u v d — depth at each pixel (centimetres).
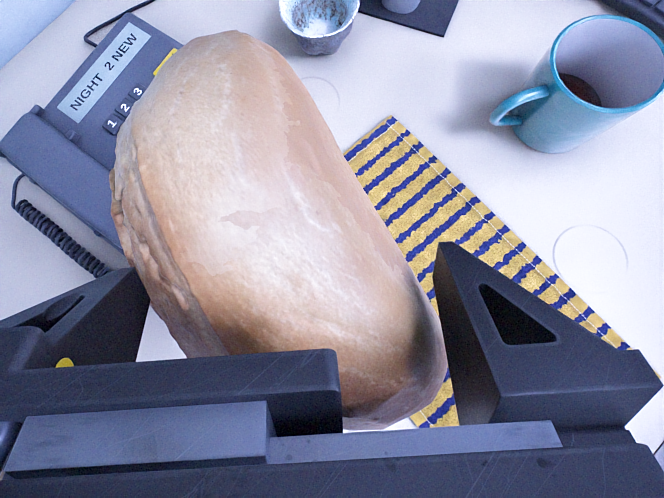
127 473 6.2
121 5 49.6
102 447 6.7
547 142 37.5
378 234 12.8
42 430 7.0
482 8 44.0
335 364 7.2
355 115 42.8
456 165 40.4
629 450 5.8
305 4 43.1
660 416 33.6
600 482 5.5
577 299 36.0
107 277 12.2
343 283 11.0
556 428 10.0
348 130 42.5
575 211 38.1
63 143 38.5
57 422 7.1
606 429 10.0
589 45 35.1
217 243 10.7
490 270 11.4
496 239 38.0
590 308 35.7
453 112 41.7
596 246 37.2
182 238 10.9
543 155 39.6
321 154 12.2
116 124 42.0
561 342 9.6
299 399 7.0
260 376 7.1
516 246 37.6
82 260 42.1
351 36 45.0
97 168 37.5
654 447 33.2
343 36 41.4
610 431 9.9
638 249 36.7
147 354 39.6
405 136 41.3
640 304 35.7
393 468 5.9
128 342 12.0
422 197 39.7
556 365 9.2
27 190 45.3
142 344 39.9
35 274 42.8
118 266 42.0
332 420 7.5
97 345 10.4
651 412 33.7
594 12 42.4
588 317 35.5
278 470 6.0
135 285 12.8
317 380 6.9
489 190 39.4
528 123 37.3
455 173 40.2
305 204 11.0
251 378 7.0
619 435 9.8
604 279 36.5
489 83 41.9
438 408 35.2
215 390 7.0
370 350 11.3
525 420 9.6
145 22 45.2
